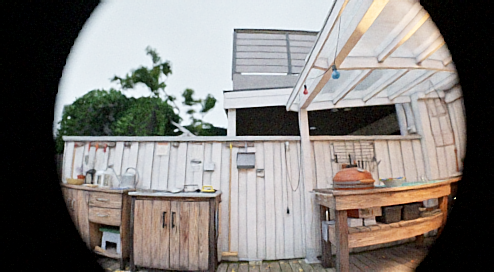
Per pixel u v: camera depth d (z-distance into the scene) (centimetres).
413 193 166.3
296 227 226.1
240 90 299.5
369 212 167.6
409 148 258.9
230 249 207.8
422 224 162.5
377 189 163.3
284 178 238.4
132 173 216.7
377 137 253.5
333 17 108.7
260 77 310.1
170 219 178.3
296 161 246.8
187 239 174.4
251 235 219.6
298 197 235.4
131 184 210.8
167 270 179.5
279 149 249.7
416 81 219.0
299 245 220.8
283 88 303.9
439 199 174.2
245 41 326.9
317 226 227.3
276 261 211.4
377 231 160.3
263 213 228.7
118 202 176.7
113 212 173.7
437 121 261.3
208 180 235.5
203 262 169.7
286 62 319.6
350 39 122.0
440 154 245.3
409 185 171.9
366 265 181.1
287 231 222.5
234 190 231.9
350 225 169.7
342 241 156.2
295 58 322.6
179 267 167.0
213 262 171.6
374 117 443.3
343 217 161.5
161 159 237.0
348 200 162.7
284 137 247.3
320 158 247.0
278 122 413.0
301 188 236.2
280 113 353.6
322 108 265.5
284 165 242.5
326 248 191.0
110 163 233.8
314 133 567.7
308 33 337.7
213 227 180.2
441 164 241.4
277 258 215.9
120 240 168.9
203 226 178.5
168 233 174.8
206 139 241.8
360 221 170.6
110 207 174.7
